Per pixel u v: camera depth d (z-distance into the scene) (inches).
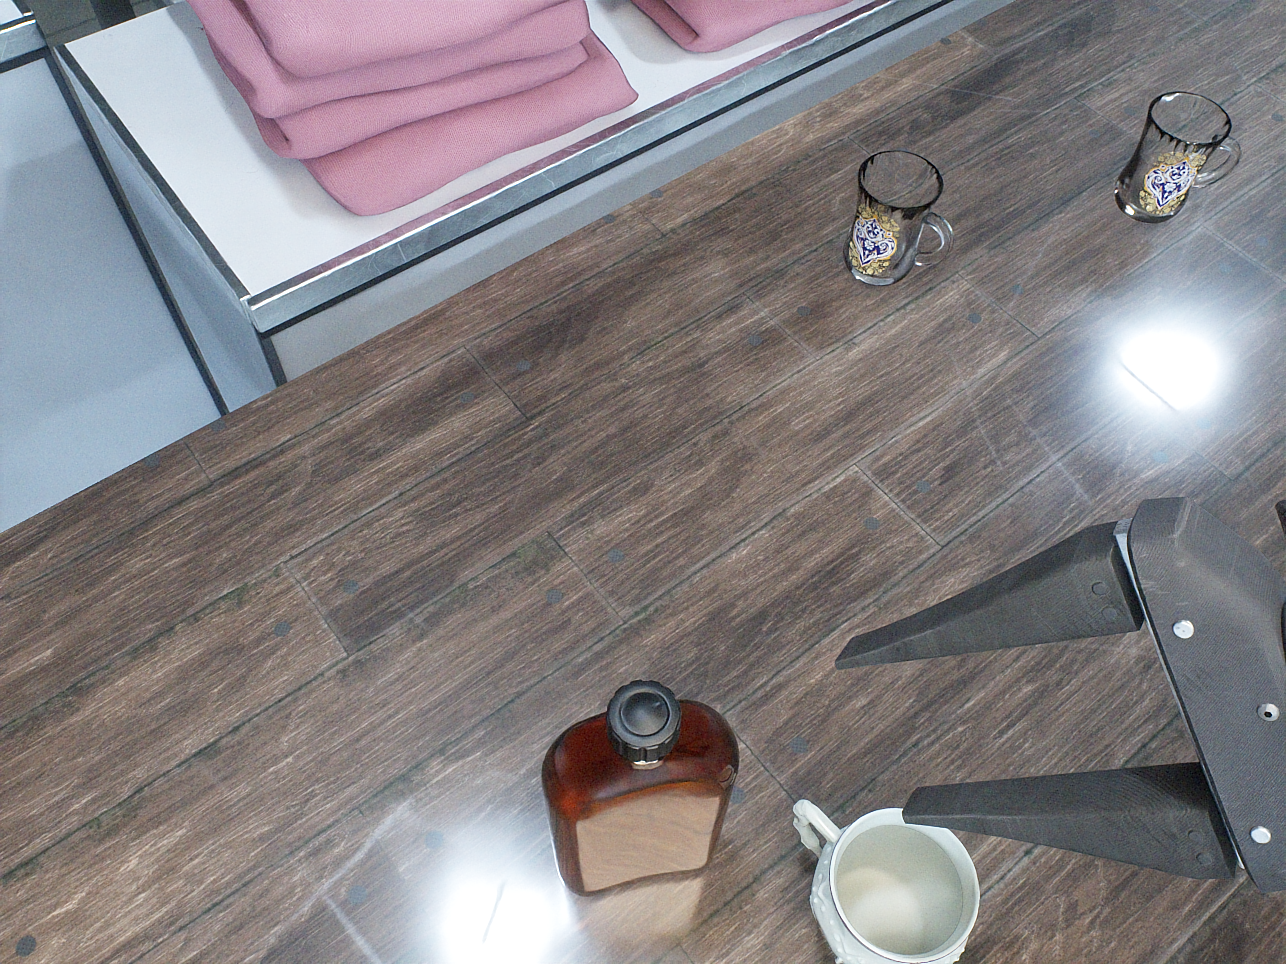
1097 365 33.72
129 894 24.77
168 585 29.02
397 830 25.65
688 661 28.11
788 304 34.86
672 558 29.75
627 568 29.56
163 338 55.95
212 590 28.97
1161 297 35.32
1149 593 13.35
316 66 30.48
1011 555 30.00
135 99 39.11
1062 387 33.23
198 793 26.04
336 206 36.35
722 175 38.07
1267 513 30.89
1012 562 29.88
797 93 44.06
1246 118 40.25
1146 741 27.17
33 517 30.08
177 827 25.60
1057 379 33.39
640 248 36.08
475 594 29.05
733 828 25.82
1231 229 37.08
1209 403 33.00
